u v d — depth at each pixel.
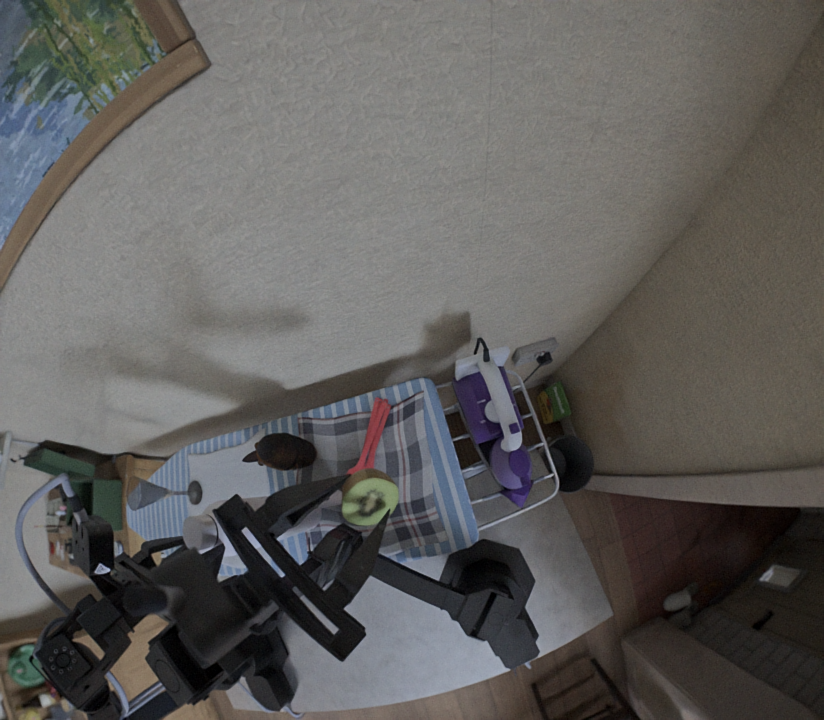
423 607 0.449
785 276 0.189
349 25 0.096
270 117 0.143
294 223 0.245
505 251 0.370
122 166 0.116
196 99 0.106
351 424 0.544
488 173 0.242
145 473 0.782
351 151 0.192
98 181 0.112
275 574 0.167
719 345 0.364
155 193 0.152
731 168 0.210
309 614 0.146
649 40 0.091
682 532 0.917
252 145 0.158
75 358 0.259
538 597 0.419
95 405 0.392
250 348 0.424
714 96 0.119
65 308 0.186
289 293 0.338
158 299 0.256
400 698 0.360
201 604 0.066
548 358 0.779
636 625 0.789
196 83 0.096
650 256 0.451
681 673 0.397
